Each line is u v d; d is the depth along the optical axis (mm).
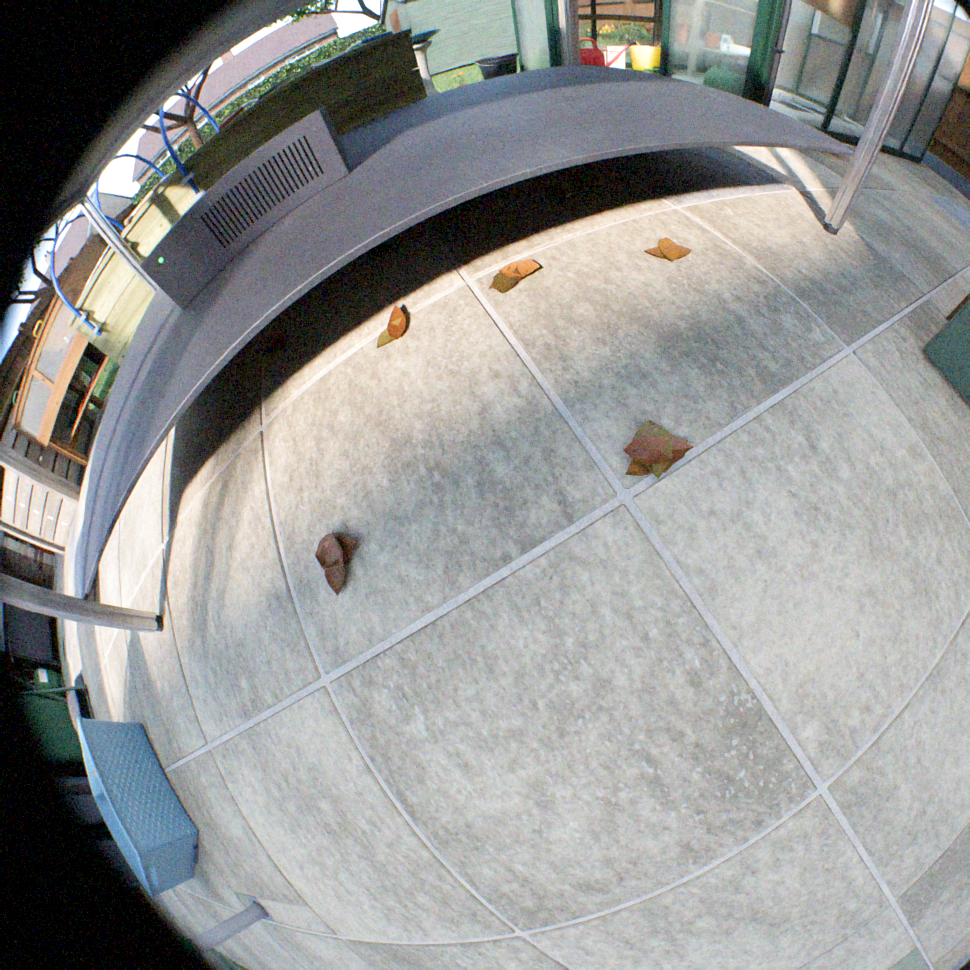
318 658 349
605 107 373
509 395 449
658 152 710
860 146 352
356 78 447
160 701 275
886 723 307
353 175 339
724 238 563
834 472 409
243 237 295
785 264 537
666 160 688
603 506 407
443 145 335
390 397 457
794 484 405
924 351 461
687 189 626
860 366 462
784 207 618
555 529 396
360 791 290
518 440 429
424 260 558
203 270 272
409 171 306
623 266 524
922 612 345
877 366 465
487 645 358
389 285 541
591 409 439
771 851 260
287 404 474
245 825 222
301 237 278
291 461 433
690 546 386
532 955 197
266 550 391
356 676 342
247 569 381
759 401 440
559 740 325
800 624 354
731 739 318
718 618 362
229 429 464
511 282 507
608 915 236
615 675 347
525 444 427
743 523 392
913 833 224
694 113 369
